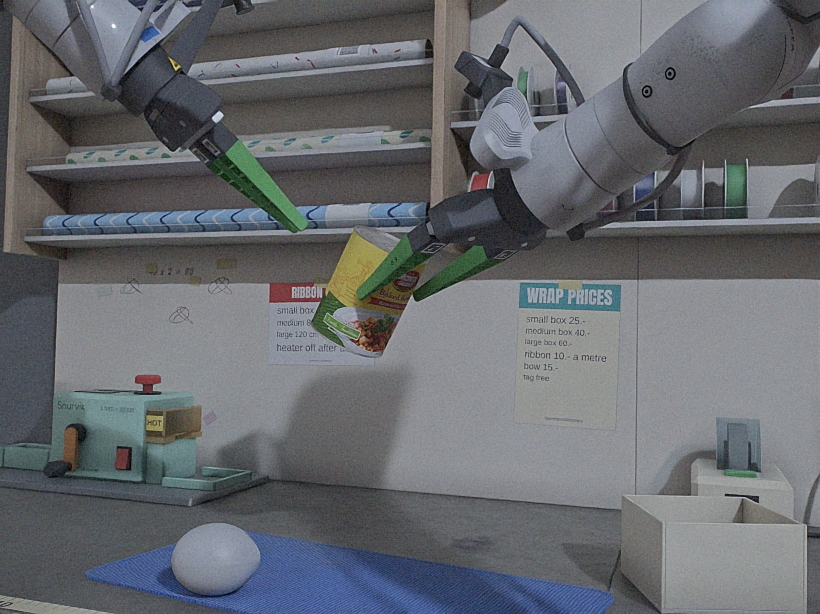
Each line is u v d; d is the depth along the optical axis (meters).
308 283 1.339
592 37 1.203
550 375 1.202
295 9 1.293
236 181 0.718
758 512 0.815
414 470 1.266
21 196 1.404
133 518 1.043
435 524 1.047
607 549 0.940
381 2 1.259
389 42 1.310
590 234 1.153
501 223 0.628
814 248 1.093
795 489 1.088
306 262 1.343
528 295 1.218
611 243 1.181
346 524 1.036
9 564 0.827
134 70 0.646
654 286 1.159
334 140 1.288
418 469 1.264
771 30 0.471
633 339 1.165
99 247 1.483
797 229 1.059
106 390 1.326
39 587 0.755
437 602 0.729
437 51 1.144
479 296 1.243
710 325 1.132
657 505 0.850
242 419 1.370
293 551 0.891
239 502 1.157
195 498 1.129
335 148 1.218
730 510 0.851
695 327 1.139
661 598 0.720
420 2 1.256
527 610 0.713
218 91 1.331
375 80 1.256
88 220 1.384
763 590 0.722
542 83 1.225
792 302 1.099
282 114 1.369
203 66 1.321
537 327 1.211
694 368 1.137
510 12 1.246
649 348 1.158
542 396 1.204
